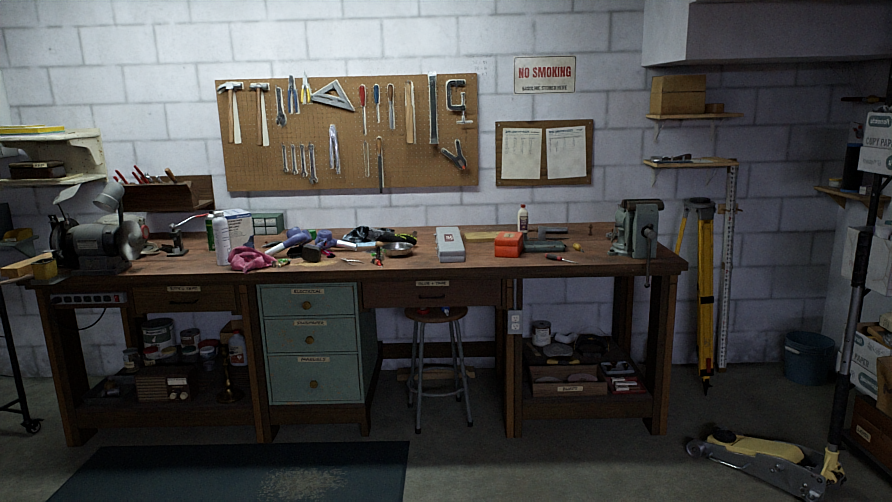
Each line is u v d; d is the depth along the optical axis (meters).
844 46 2.638
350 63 3.274
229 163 3.389
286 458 2.814
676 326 3.645
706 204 3.171
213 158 3.407
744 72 3.274
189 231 3.514
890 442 2.478
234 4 3.202
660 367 2.847
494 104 3.324
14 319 3.658
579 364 3.208
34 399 3.464
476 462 2.761
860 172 3.152
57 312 2.809
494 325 3.650
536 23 3.217
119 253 2.609
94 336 3.683
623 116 3.336
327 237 2.907
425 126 3.332
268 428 2.940
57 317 2.809
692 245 3.518
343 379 2.873
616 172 3.414
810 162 3.394
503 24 3.220
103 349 3.704
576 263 2.643
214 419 2.930
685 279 3.571
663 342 2.815
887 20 2.610
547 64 3.268
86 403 2.943
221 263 2.745
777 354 3.688
